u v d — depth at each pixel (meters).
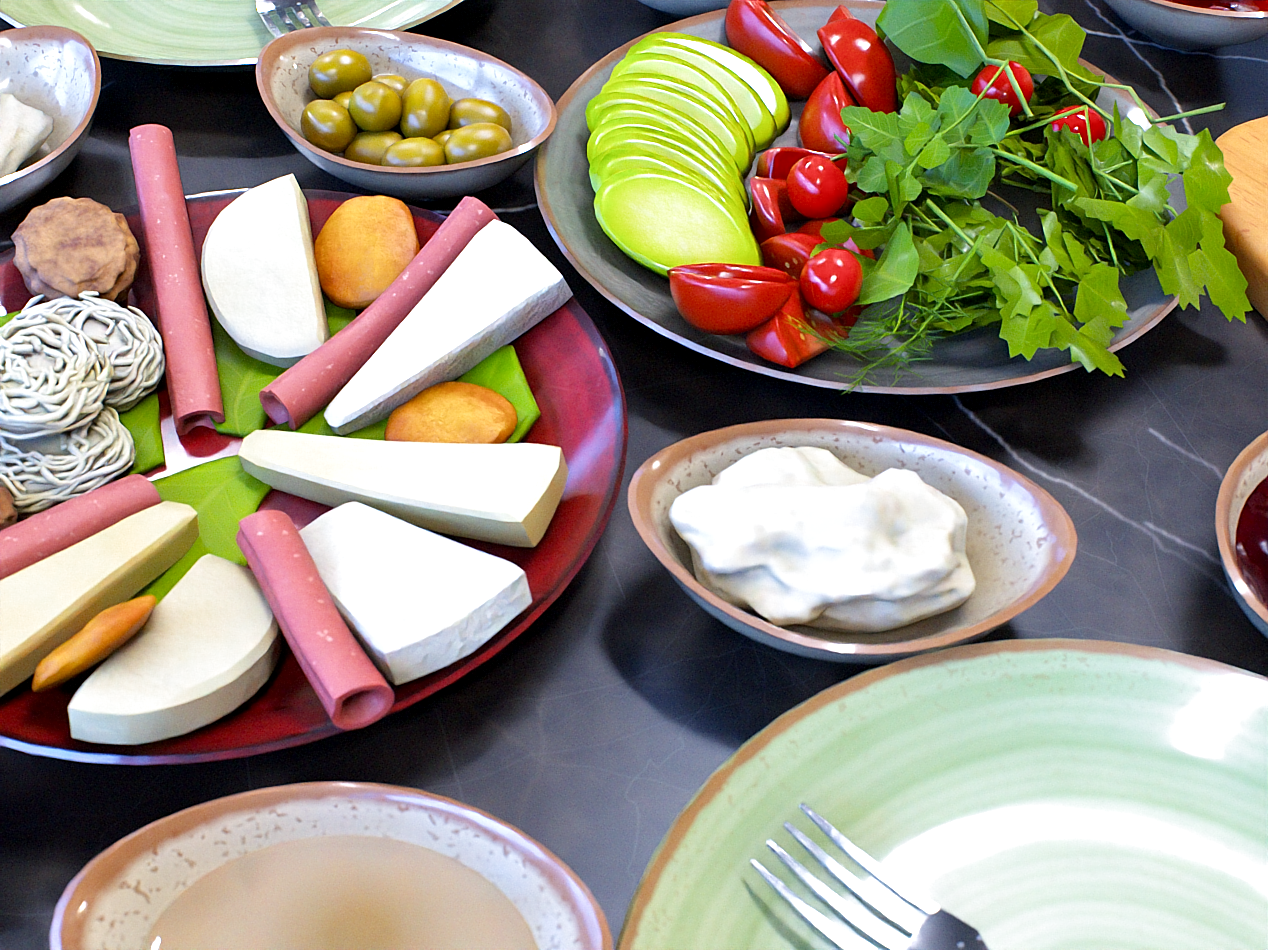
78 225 0.505
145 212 0.518
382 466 0.458
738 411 0.510
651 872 0.363
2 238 0.564
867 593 0.418
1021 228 0.526
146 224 0.517
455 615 0.401
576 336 0.497
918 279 0.519
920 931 0.367
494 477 0.446
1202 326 0.544
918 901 0.373
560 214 0.541
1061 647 0.413
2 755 0.413
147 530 0.441
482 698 0.429
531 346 0.503
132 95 0.629
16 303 0.510
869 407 0.512
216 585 0.427
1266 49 0.672
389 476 0.454
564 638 0.444
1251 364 0.531
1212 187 0.530
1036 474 0.493
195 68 0.605
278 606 0.411
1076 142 0.531
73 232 0.504
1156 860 0.391
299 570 0.418
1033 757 0.405
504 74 0.591
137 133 0.529
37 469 0.454
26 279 0.502
